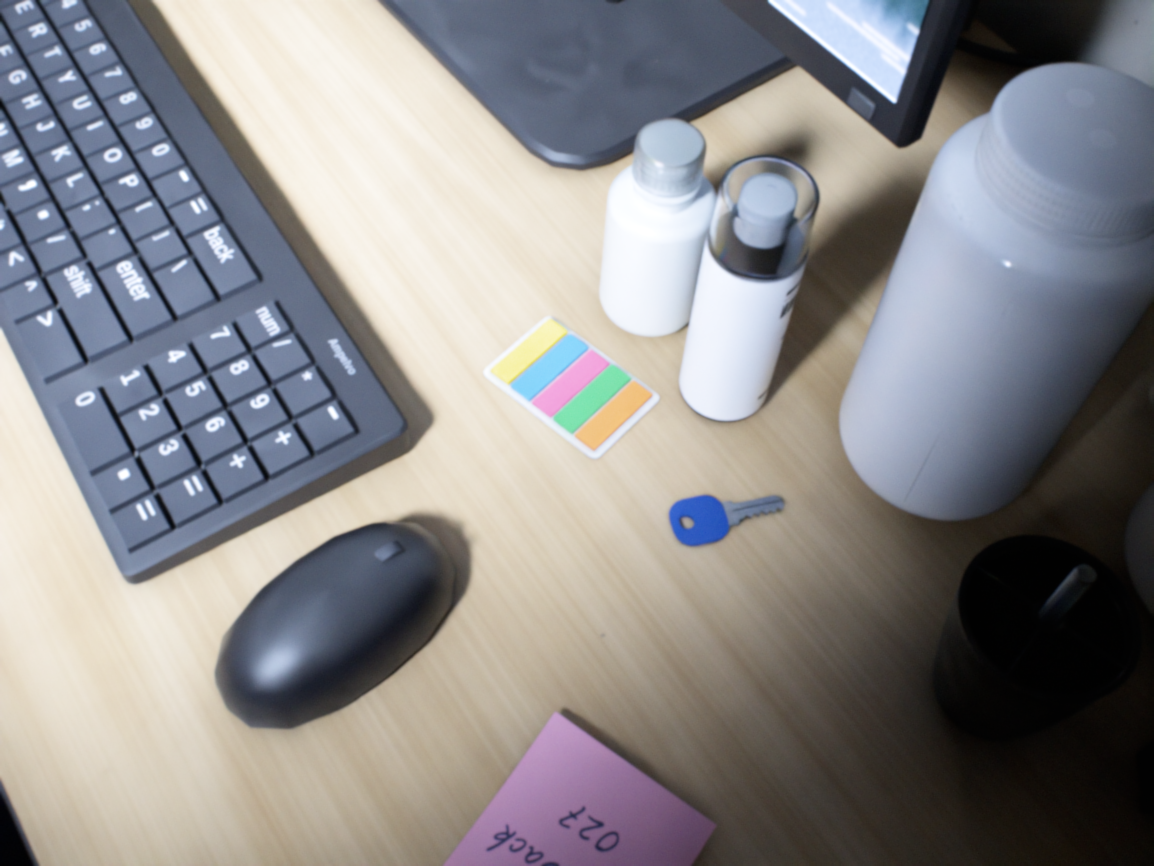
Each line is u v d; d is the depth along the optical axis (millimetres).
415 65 708
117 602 522
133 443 546
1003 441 493
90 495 535
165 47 707
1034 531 562
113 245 600
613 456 573
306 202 648
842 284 636
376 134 677
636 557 545
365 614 489
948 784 497
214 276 590
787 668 521
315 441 543
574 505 558
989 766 502
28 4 688
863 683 519
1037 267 418
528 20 716
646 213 548
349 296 616
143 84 661
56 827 471
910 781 497
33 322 577
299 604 487
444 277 625
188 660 510
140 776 483
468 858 472
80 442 544
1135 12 698
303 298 588
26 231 605
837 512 563
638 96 686
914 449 515
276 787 484
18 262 595
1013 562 489
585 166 663
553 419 580
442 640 520
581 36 711
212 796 480
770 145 687
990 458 503
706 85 693
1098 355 452
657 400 590
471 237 641
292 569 502
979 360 457
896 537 557
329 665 482
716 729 505
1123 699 520
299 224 640
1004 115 417
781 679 518
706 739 502
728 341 533
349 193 653
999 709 467
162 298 588
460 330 608
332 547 506
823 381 602
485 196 657
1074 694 481
